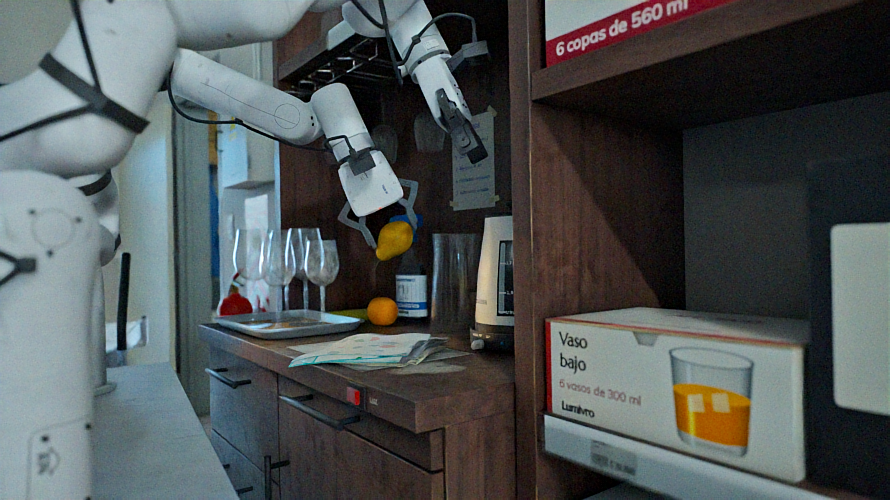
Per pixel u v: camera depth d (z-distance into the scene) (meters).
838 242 0.473
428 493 0.682
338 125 1.052
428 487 0.682
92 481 0.482
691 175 0.910
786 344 0.503
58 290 0.446
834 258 0.475
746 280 0.844
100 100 0.471
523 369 0.733
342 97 1.055
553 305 0.739
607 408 0.645
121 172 4.342
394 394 0.697
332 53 1.319
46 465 0.440
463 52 0.924
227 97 1.013
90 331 0.484
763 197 0.823
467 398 0.705
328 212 1.603
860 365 0.462
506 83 1.230
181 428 0.818
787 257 0.799
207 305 3.872
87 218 0.463
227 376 1.321
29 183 0.434
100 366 1.047
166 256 3.745
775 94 0.710
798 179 0.786
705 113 0.806
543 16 0.734
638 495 0.750
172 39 0.545
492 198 1.270
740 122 0.847
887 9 0.456
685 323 0.649
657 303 0.875
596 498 0.743
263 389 1.130
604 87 0.664
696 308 0.906
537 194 0.724
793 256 0.793
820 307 0.484
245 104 0.997
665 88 0.673
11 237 0.420
